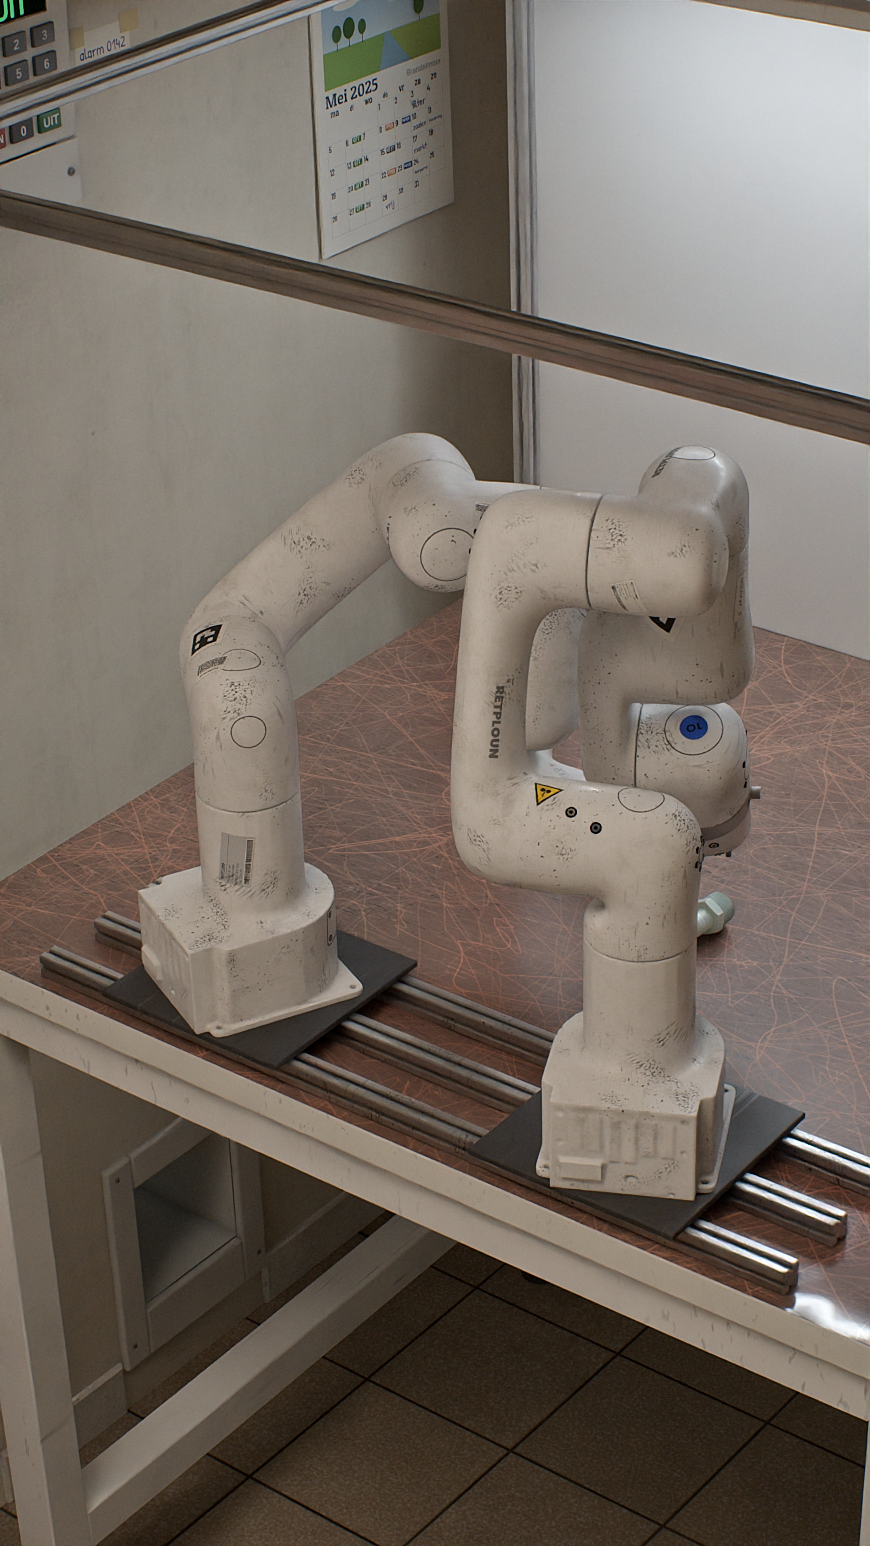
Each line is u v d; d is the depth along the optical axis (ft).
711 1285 6.905
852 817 8.694
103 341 9.179
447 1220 7.437
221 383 9.681
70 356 9.081
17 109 7.612
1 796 9.405
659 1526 10.298
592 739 7.281
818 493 9.385
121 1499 9.505
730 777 7.290
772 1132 7.241
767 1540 10.217
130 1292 10.634
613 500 6.722
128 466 9.438
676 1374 10.991
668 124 9.153
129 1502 9.546
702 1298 6.942
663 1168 6.987
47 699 9.449
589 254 9.545
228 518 9.907
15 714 9.349
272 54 9.409
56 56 8.530
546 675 7.465
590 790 6.839
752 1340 6.947
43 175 8.632
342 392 10.198
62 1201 10.237
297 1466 10.604
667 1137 6.936
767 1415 10.780
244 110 9.383
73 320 9.046
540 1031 7.674
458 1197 7.323
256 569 7.697
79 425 9.203
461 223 10.455
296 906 7.695
